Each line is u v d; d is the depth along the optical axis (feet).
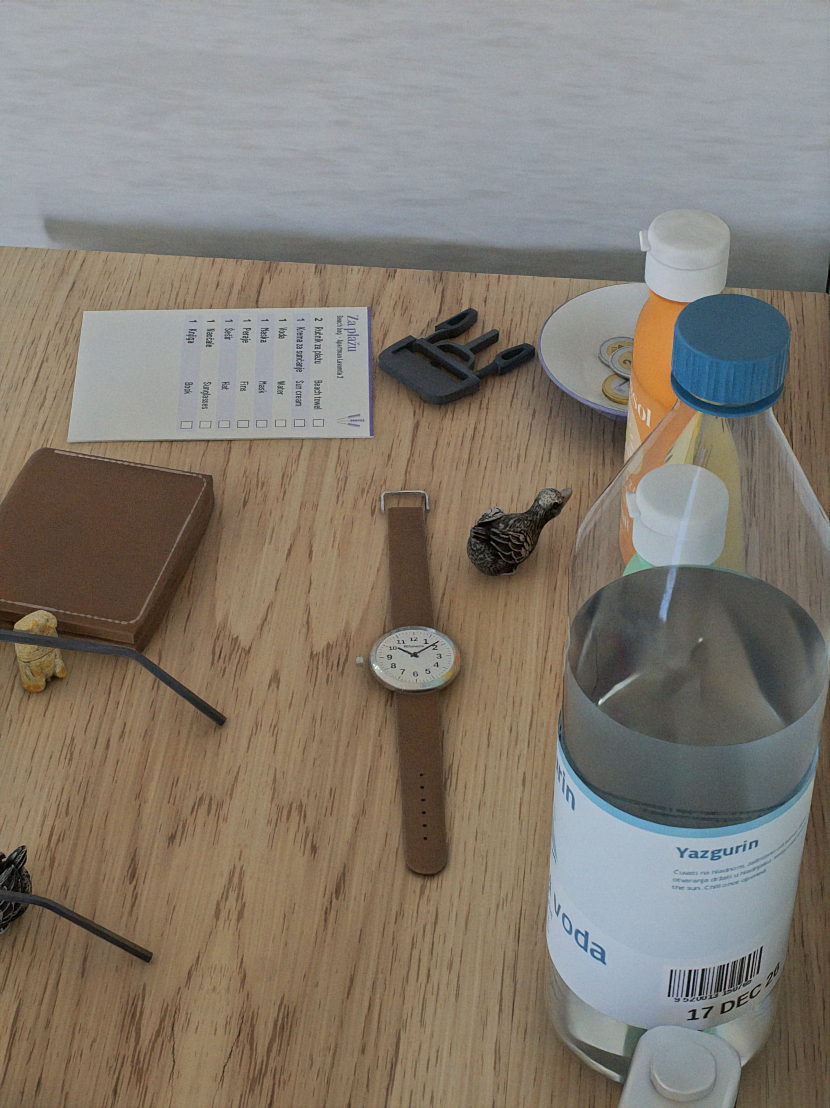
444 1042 3.005
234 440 3.869
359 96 4.154
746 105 4.094
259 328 4.080
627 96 4.104
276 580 3.626
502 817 3.279
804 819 2.720
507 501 3.761
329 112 4.181
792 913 2.860
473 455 3.843
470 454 3.845
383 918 3.149
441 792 3.301
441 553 3.672
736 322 2.347
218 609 3.579
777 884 2.737
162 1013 3.036
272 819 3.275
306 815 3.281
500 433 3.884
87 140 4.265
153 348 4.039
